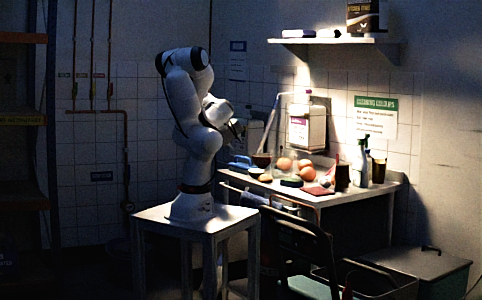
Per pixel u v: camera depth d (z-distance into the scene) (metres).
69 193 3.512
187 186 2.238
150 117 3.897
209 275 2.011
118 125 3.758
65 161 3.520
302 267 2.734
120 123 3.767
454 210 2.409
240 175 2.871
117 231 3.676
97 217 3.605
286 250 1.946
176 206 2.185
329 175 2.828
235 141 3.608
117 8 3.815
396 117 2.750
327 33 2.984
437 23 2.603
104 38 3.748
